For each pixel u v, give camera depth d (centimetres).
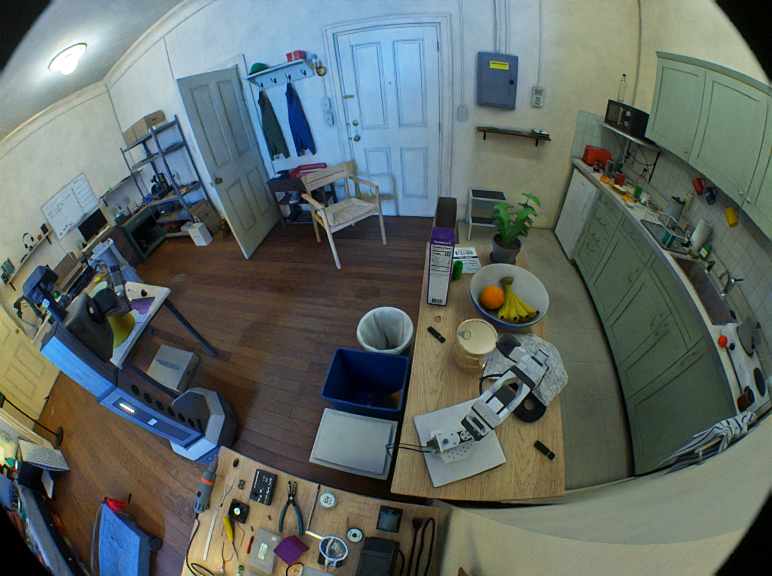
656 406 80.2
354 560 40.8
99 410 131.8
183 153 264.3
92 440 108.3
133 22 75.6
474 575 19.7
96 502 68.1
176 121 222.7
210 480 51.2
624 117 118.8
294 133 224.1
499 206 77.1
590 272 176.3
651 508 8.1
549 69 140.8
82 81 98.1
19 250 93.8
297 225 304.5
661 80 65.0
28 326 104.9
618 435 103.0
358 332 130.1
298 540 43.7
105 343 64.0
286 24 147.0
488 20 124.6
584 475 94.0
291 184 252.0
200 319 207.7
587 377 136.7
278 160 263.7
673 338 77.9
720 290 61.8
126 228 259.6
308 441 132.1
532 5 100.5
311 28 151.1
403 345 122.4
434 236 62.5
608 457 96.0
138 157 269.7
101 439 112.1
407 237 263.2
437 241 63.2
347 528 47.5
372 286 217.6
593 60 116.4
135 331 105.6
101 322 65.4
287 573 36.8
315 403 149.5
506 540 17.2
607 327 145.9
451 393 60.5
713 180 51.8
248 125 226.2
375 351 121.7
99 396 57.9
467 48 149.3
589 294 185.0
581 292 189.0
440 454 44.9
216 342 187.8
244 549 40.4
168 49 147.8
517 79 157.9
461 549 29.9
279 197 301.5
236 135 212.9
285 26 148.6
